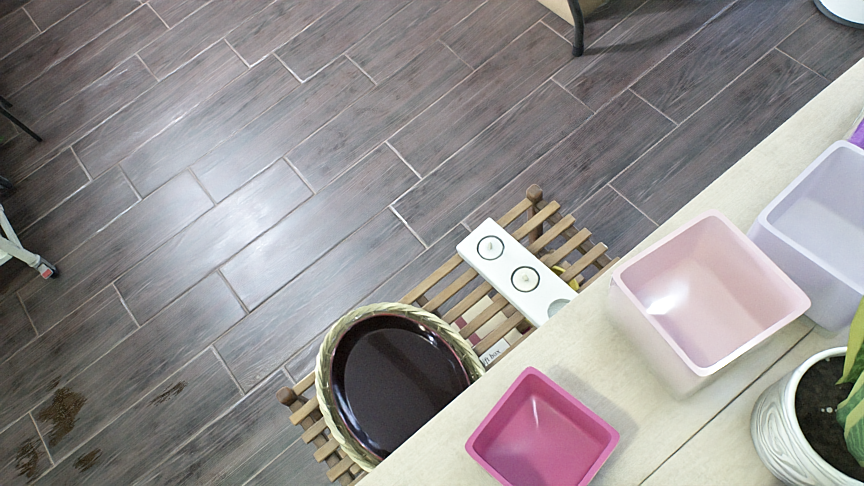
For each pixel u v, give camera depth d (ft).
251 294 5.379
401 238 5.338
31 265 5.606
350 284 5.250
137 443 5.025
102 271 5.744
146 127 6.348
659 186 5.109
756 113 5.215
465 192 5.406
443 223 5.323
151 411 5.113
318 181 5.726
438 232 5.297
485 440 2.052
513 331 3.661
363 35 6.331
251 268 5.483
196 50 6.655
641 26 5.765
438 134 5.698
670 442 2.089
